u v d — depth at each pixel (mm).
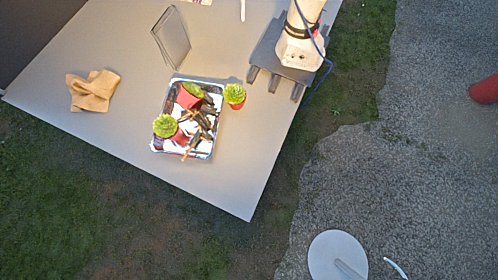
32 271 1144
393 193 1285
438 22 1714
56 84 703
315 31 566
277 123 664
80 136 646
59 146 1366
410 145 1382
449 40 1657
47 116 666
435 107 1471
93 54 742
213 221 1230
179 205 1257
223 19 796
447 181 1310
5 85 693
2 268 1147
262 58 698
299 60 673
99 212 1237
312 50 620
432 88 1519
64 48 749
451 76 1552
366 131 1404
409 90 1512
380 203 1266
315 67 678
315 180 1303
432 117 1447
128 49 749
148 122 662
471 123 1435
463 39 1661
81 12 802
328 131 1412
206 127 629
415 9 1757
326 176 1315
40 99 685
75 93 684
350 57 1602
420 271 1155
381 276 1146
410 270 1156
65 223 1221
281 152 1364
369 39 1658
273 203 1264
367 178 1313
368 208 1257
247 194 595
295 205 1252
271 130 656
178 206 1246
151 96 691
